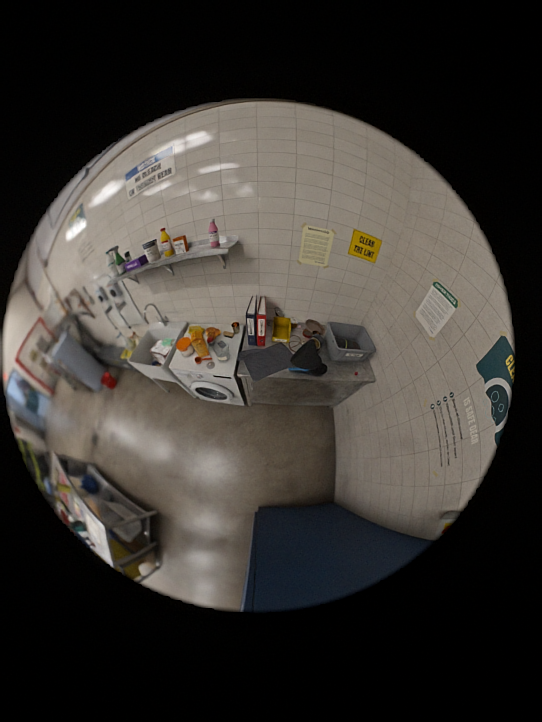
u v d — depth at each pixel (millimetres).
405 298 564
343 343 1008
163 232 531
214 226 544
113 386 1736
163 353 1263
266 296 1100
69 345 950
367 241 573
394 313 696
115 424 1369
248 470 1235
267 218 606
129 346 1557
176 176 299
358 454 891
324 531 414
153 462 1167
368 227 491
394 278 629
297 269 878
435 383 344
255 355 1042
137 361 1220
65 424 962
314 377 934
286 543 350
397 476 390
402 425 529
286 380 966
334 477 1102
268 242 742
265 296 1101
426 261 302
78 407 1340
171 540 487
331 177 298
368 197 319
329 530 410
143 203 392
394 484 375
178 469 1173
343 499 786
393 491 348
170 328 1335
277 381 1070
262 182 406
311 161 237
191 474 1158
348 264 759
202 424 1547
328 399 1405
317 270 857
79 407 1348
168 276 955
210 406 1693
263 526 575
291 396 1316
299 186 402
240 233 700
